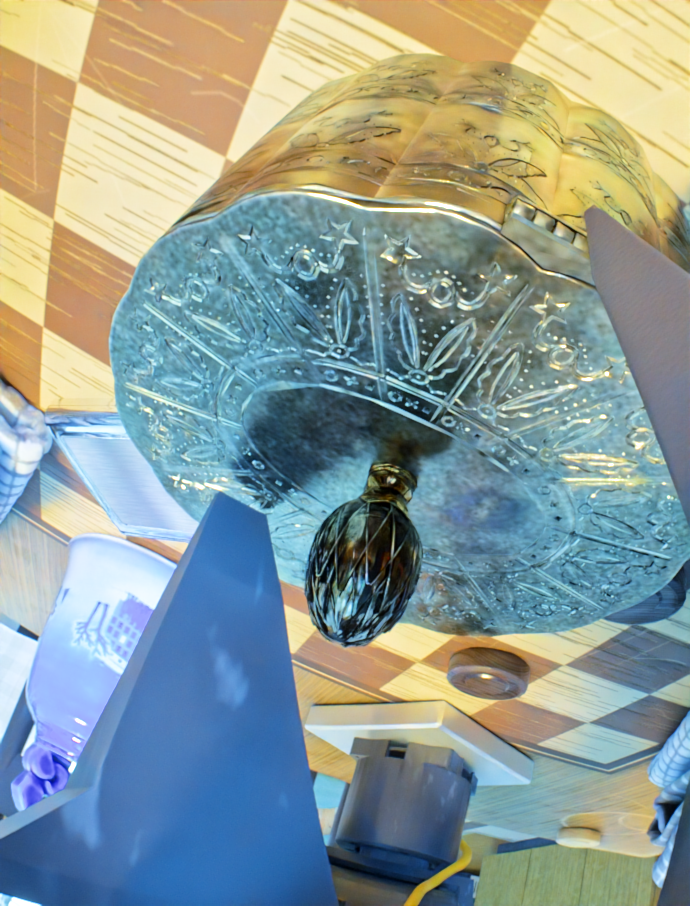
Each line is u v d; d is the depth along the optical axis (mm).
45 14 128
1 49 135
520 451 101
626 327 59
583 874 2591
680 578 204
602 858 2559
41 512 273
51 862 63
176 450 116
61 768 215
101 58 135
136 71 136
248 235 85
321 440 107
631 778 350
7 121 148
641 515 105
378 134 95
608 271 68
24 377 213
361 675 303
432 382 95
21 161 156
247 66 133
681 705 276
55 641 236
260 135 143
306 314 92
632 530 108
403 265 85
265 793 94
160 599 103
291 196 81
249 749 96
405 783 296
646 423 93
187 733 90
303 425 105
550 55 123
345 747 340
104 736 83
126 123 145
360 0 121
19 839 62
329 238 84
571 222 91
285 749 100
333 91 123
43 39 132
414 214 80
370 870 268
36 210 165
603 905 2338
